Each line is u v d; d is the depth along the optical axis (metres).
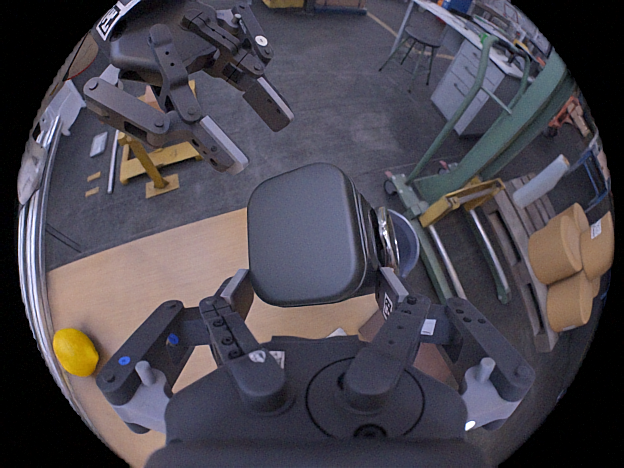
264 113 0.162
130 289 0.297
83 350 0.206
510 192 1.375
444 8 1.404
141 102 0.097
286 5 2.200
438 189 1.101
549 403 0.903
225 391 0.056
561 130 2.573
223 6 2.319
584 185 2.090
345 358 0.070
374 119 1.614
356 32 2.236
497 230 1.377
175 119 0.114
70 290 0.272
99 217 1.079
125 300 0.290
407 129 1.628
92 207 1.092
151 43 0.092
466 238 1.338
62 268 0.281
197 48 0.115
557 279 1.019
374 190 1.369
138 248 0.323
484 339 0.069
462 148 1.659
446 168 1.392
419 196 1.402
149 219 1.125
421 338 0.099
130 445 0.193
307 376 0.063
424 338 0.098
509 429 0.860
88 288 0.282
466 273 1.247
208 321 0.079
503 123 0.661
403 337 0.070
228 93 1.547
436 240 1.140
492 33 1.107
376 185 1.385
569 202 1.769
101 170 1.189
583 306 0.771
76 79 1.573
